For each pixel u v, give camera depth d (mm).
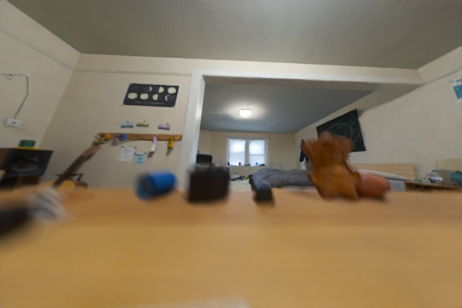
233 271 65
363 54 1374
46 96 1184
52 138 1171
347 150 212
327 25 1095
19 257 72
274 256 76
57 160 1123
